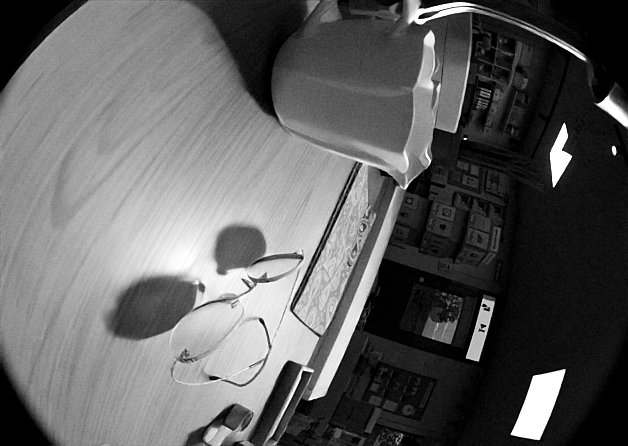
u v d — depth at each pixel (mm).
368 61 115
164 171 110
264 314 242
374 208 608
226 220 160
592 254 1590
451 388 3292
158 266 121
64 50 50
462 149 750
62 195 70
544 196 3077
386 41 113
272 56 148
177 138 111
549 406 1336
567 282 1952
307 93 134
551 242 2579
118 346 105
